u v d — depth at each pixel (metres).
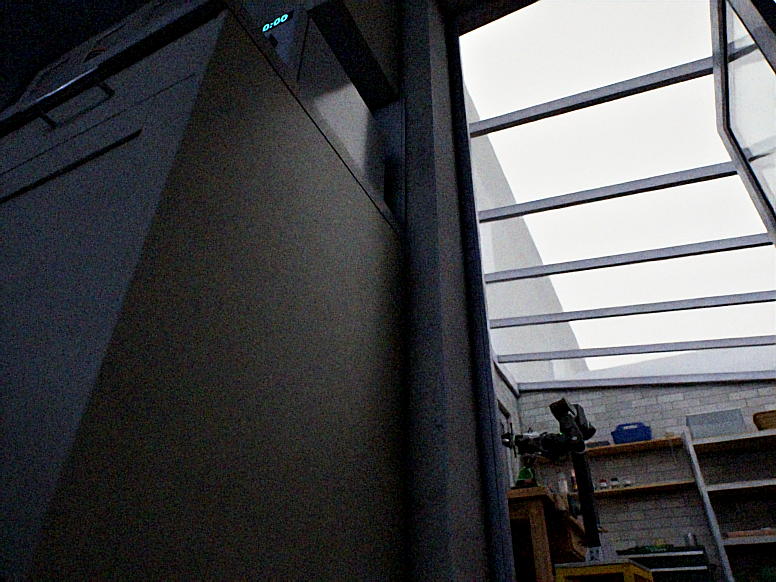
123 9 2.334
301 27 1.027
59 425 0.424
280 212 0.748
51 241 0.633
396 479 0.868
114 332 0.459
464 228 1.377
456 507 0.863
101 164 0.688
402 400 0.966
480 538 0.929
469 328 1.201
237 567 0.518
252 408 0.595
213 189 0.627
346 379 0.801
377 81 1.441
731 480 4.378
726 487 4.048
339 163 0.971
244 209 0.673
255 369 0.616
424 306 1.072
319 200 0.864
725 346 4.232
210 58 0.687
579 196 3.082
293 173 0.809
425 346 1.021
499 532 0.959
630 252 3.511
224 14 0.747
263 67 0.805
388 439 0.877
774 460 4.319
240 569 0.521
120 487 0.428
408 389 0.988
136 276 0.495
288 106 0.847
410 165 1.322
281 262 0.719
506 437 2.717
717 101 2.142
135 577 0.421
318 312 0.775
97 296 0.503
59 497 0.384
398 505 0.852
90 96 0.836
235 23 0.763
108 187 0.640
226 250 0.621
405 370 1.013
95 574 0.394
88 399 0.423
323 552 0.647
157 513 0.453
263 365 0.631
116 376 0.450
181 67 0.721
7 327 0.569
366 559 0.729
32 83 2.142
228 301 0.602
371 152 1.202
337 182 0.943
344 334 0.829
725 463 4.457
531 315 4.375
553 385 5.402
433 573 0.801
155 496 0.455
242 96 0.733
